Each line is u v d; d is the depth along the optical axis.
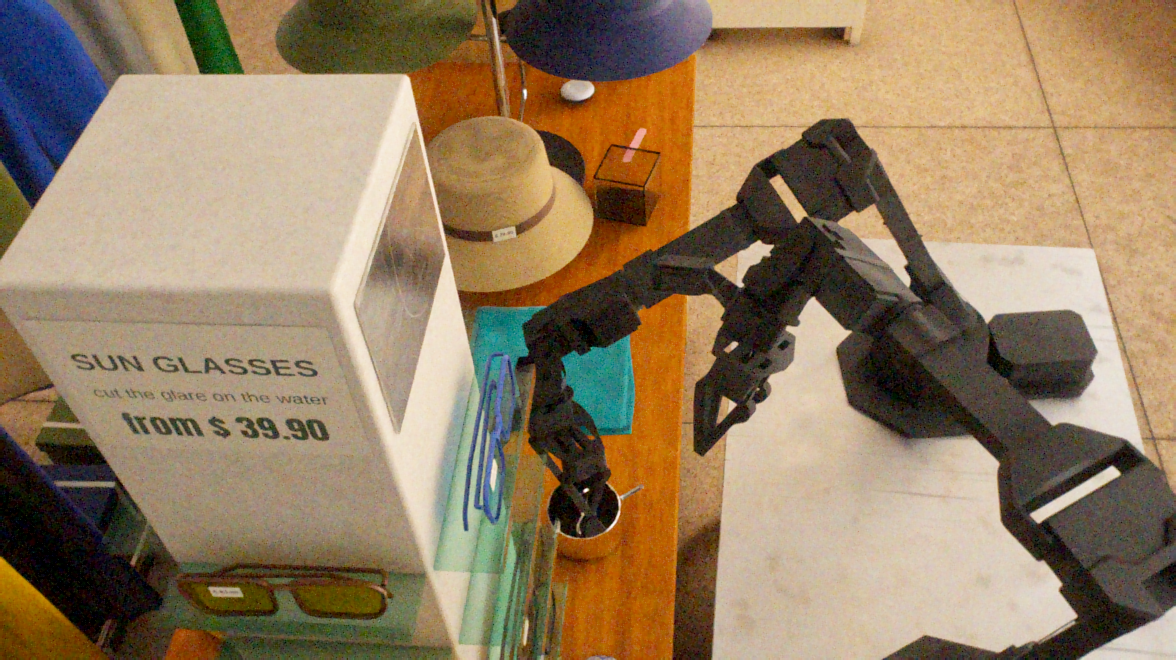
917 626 1.121
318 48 1.389
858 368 1.345
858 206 1.016
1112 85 2.890
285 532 0.688
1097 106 2.835
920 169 2.714
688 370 2.325
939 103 2.888
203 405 0.590
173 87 0.635
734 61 3.081
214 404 0.588
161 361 0.564
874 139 2.805
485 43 1.832
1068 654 0.770
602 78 1.340
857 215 2.616
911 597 1.143
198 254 0.535
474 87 1.814
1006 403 0.759
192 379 0.573
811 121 2.873
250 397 0.580
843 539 1.195
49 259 0.540
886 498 1.227
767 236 1.034
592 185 1.623
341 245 0.533
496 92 1.525
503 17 1.631
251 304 0.523
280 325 0.533
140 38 1.458
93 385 0.586
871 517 1.212
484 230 1.402
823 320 1.415
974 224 2.568
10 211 1.239
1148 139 2.733
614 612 1.151
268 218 0.550
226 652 1.150
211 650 1.153
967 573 1.158
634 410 1.332
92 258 0.539
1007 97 2.886
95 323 0.545
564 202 1.474
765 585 1.164
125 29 1.345
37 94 1.264
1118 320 2.339
